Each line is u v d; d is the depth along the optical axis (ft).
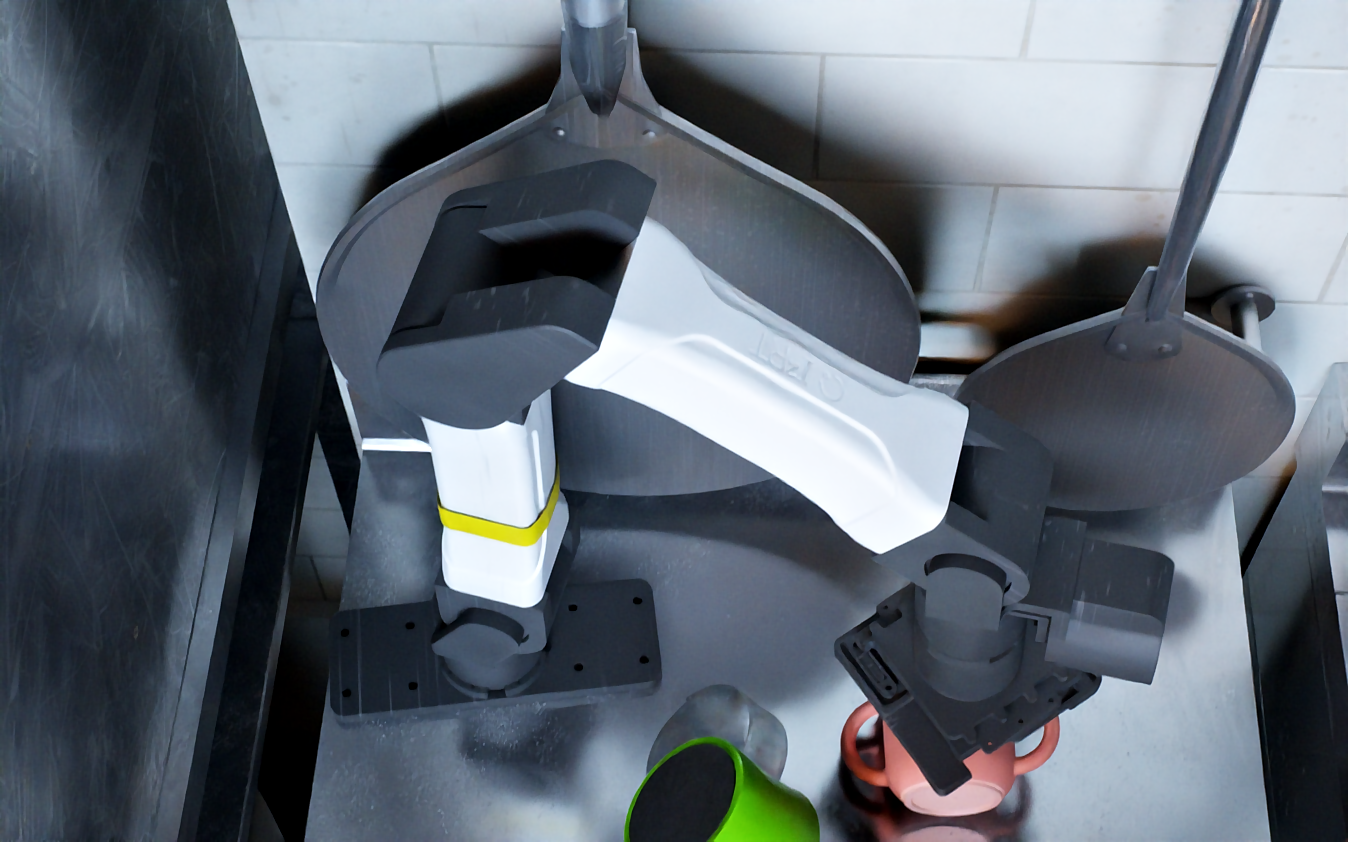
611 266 2.825
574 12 2.864
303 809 6.317
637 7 3.273
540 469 3.249
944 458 2.930
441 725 3.941
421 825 3.834
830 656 4.006
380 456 4.265
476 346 2.749
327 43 3.387
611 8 2.856
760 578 4.099
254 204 4.285
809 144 3.547
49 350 3.063
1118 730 3.914
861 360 3.668
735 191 3.287
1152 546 4.124
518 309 2.712
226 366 4.101
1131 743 3.899
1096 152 3.528
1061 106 3.429
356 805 3.856
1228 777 3.860
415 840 3.818
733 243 3.401
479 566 3.475
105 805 3.411
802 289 3.498
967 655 3.263
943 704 3.444
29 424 2.989
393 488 4.223
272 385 4.309
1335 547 4.043
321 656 6.593
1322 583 4.078
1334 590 3.993
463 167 3.261
